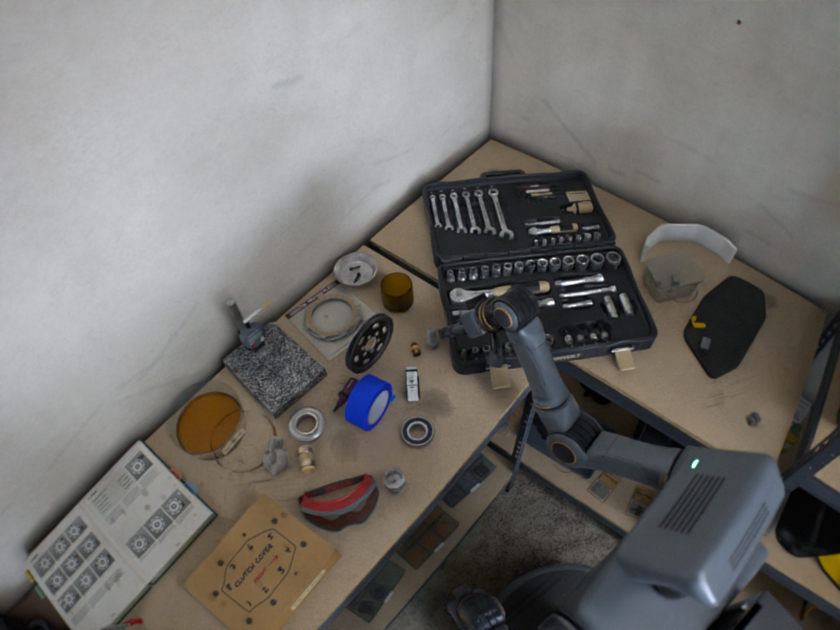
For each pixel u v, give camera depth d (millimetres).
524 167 1719
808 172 1149
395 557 1700
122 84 782
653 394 1220
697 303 1367
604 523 1774
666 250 1483
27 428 933
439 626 1719
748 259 1447
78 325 942
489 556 1860
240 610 920
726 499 530
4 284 773
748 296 1355
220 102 960
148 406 1201
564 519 1922
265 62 990
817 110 1034
